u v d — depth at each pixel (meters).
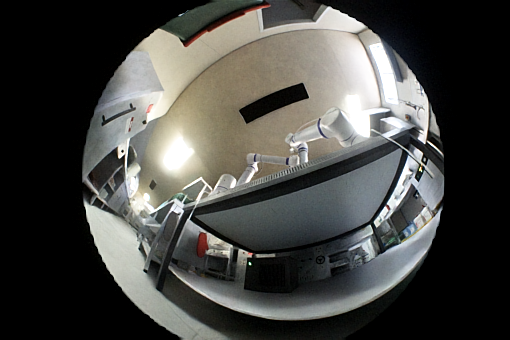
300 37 0.605
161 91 0.322
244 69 1.117
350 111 1.358
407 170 0.787
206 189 1.499
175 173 2.549
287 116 1.623
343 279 0.360
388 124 0.804
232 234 0.956
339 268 0.892
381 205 0.621
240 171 2.403
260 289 0.450
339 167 0.366
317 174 0.402
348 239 1.067
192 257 0.768
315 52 0.777
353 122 1.479
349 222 0.796
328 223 0.762
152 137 1.766
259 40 0.727
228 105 1.523
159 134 1.747
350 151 0.339
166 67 0.411
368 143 0.309
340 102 1.303
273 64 1.051
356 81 0.921
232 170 2.395
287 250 1.206
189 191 1.573
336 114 0.430
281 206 0.600
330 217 0.695
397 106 0.551
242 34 0.504
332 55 0.724
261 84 1.295
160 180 2.818
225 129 1.805
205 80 1.176
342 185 0.483
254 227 0.799
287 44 0.757
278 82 1.259
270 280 0.490
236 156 2.165
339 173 0.379
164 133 1.751
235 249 1.904
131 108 0.162
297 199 0.557
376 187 0.486
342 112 0.429
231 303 0.182
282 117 1.642
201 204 0.610
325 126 0.519
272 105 1.477
